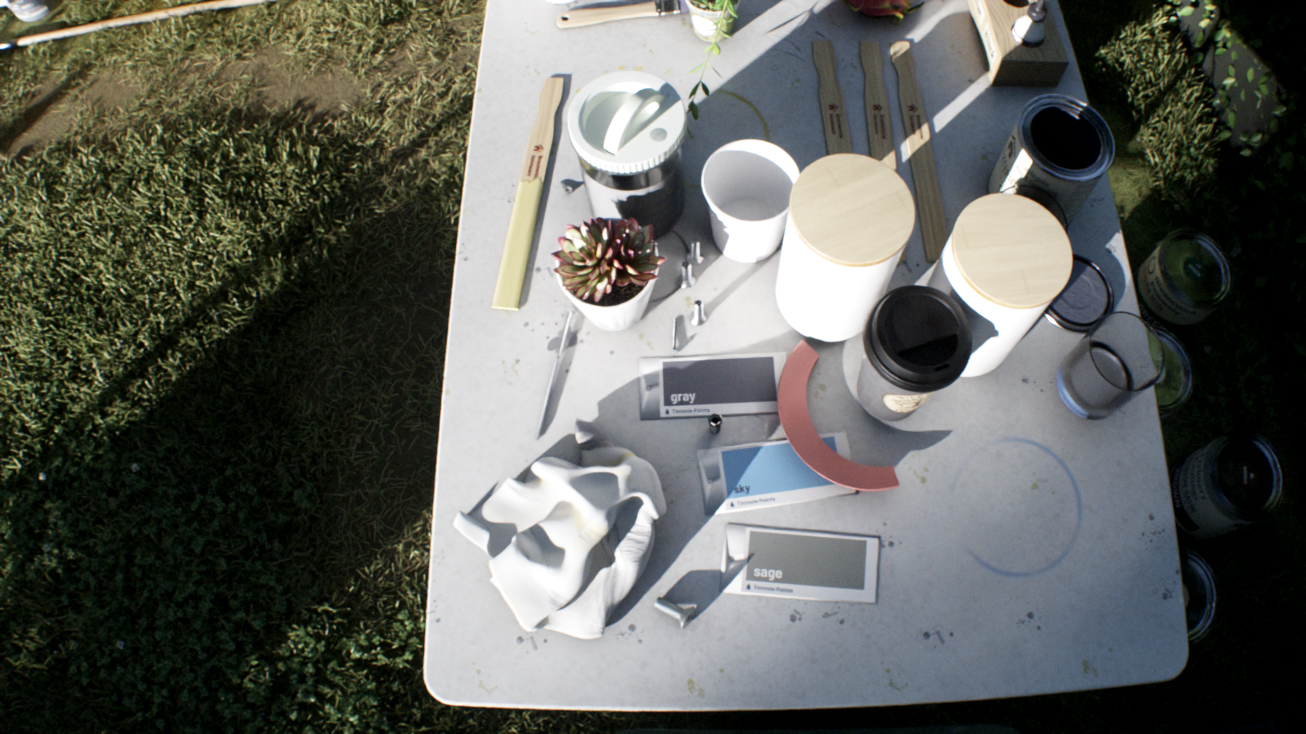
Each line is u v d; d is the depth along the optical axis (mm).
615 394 904
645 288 846
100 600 1596
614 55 1058
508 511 864
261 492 1662
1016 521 833
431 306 1779
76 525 1625
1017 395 878
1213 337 1633
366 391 1718
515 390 912
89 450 1678
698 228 966
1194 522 1452
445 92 1970
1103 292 905
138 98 2050
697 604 826
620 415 896
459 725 1491
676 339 921
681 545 847
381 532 1622
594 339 927
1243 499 1355
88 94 2075
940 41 1042
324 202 1868
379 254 1826
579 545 780
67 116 2055
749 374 902
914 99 1008
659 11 1068
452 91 1970
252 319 1738
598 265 849
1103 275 912
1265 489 1357
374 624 1562
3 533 1647
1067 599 803
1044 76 992
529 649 820
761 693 794
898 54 1033
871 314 763
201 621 1529
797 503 854
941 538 833
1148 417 860
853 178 765
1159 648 777
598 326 922
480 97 1047
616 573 814
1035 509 836
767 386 897
